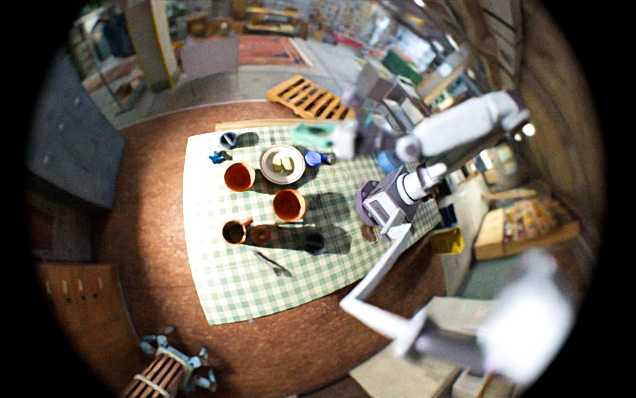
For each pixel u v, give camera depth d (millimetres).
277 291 440
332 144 254
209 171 514
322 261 533
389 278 1364
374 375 628
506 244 1420
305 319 982
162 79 1141
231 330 753
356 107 209
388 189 483
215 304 347
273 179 576
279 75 2069
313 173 664
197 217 440
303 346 859
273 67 2133
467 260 2040
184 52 836
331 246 566
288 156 650
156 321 499
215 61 1170
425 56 6868
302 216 576
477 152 210
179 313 643
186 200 443
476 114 133
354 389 526
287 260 495
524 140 2611
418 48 6176
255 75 1905
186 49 823
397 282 1373
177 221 939
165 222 889
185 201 440
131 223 721
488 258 1788
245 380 531
